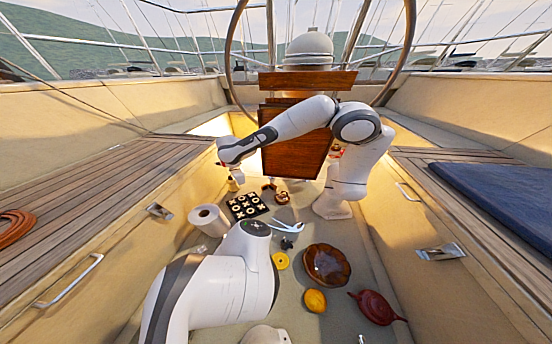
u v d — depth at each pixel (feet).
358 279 1.786
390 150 2.179
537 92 1.896
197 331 1.445
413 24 1.766
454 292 1.134
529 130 1.907
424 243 1.427
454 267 1.159
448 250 1.158
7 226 1.157
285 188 3.197
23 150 1.650
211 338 1.406
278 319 1.507
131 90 2.621
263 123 2.144
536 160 1.800
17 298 0.799
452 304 1.135
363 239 2.211
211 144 2.458
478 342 0.966
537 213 1.043
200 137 2.713
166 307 0.467
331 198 2.143
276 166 2.907
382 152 1.341
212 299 0.553
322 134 2.134
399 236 1.736
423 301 1.350
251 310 0.595
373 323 1.474
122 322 1.456
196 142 2.511
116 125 2.464
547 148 1.746
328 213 2.457
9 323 0.781
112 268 1.287
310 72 1.421
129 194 1.452
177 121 3.575
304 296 1.630
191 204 2.243
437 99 3.106
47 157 1.810
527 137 1.916
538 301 0.755
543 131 1.804
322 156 2.488
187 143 2.489
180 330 0.421
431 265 1.331
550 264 0.882
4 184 1.555
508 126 2.086
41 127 1.756
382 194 2.162
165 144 2.457
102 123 2.290
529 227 0.985
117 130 2.481
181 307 0.480
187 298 0.510
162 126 3.243
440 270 1.253
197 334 1.428
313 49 1.593
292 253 2.052
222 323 0.562
